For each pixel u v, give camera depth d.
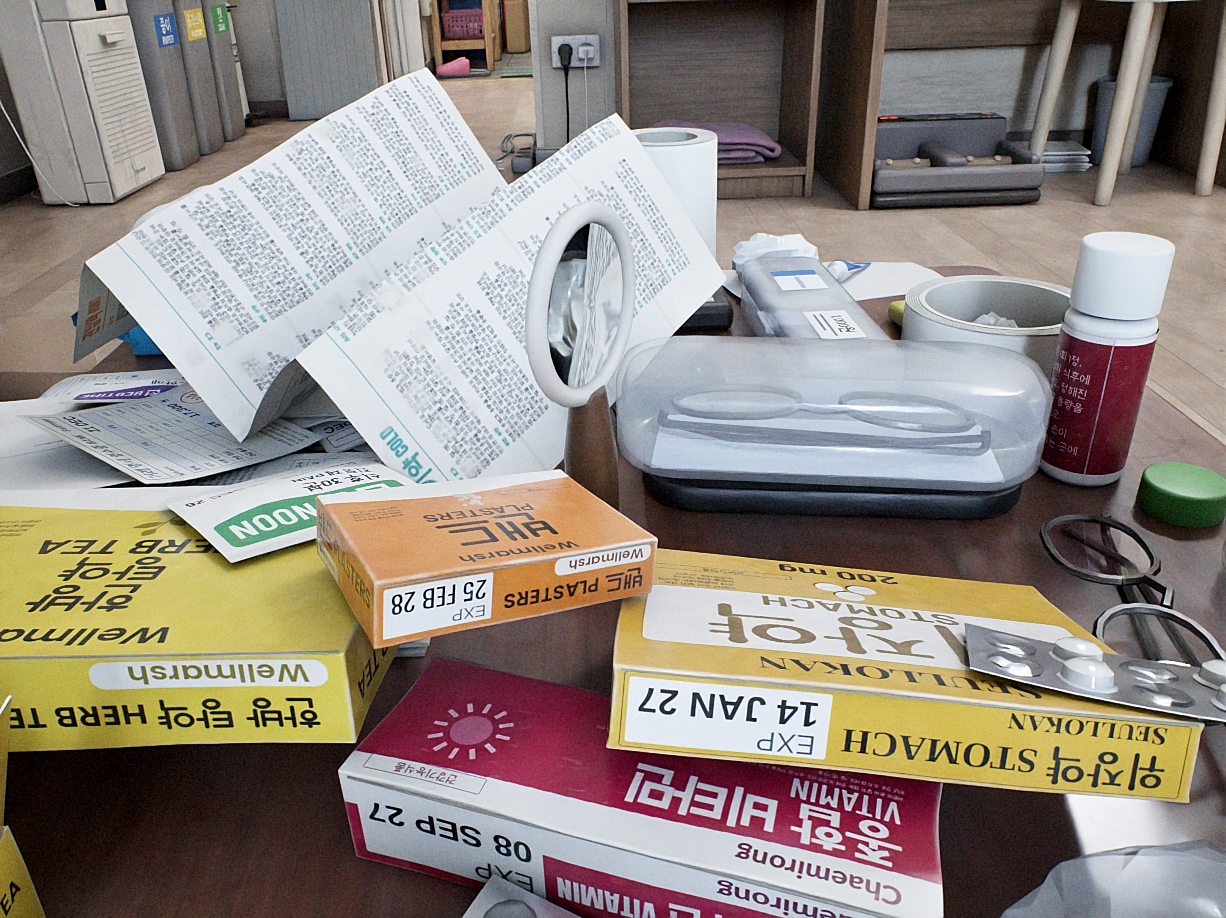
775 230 2.028
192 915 0.241
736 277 0.678
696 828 0.221
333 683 0.236
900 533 0.386
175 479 0.383
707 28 2.415
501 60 5.250
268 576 0.274
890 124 2.296
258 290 0.426
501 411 0.384
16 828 0.267
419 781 0.236
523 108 3.666
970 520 0.393
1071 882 0.242
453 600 0.238
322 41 3.483
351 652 0.240
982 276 0.514
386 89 0.490
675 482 0.398
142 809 0.272
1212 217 2.018
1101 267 0.374
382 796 0.240
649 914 0.225
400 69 4.527
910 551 0.374
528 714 0.256
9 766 0.288
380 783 0.237
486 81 4.443
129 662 0.236
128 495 0.333
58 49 2.259
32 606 0.259
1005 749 0.220
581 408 0.329
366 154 0.474
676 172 0.594
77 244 2.095
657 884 0.220
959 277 0.513
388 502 0.271
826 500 0.392
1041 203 2.163
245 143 3.162
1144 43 1.990
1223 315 1.511
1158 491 0.386
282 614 0.254
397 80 0.496
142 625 0.249
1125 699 0.223
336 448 0.448
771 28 2.420
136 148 2.521
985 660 0.237
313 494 0.317
